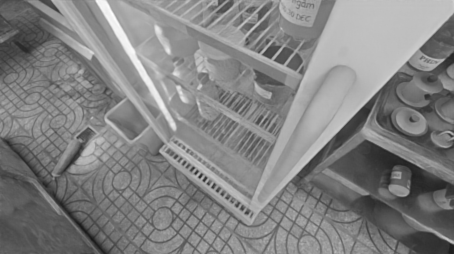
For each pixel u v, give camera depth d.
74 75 1.885
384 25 0.111
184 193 1.348
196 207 1.304
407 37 0.109
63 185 1.401
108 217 1.294
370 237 1.194
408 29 0.106
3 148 1.334
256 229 1.234
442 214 0.822
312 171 1.048
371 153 0.952
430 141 0.569
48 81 1.861
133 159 1.474
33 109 1.716
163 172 1.421
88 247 1.075
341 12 0.119
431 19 0.098
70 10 0.458
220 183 1.002
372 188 0.878
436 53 0.630
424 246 1.022
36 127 1.631
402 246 1.167
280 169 0.220
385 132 0.591
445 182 0.880
